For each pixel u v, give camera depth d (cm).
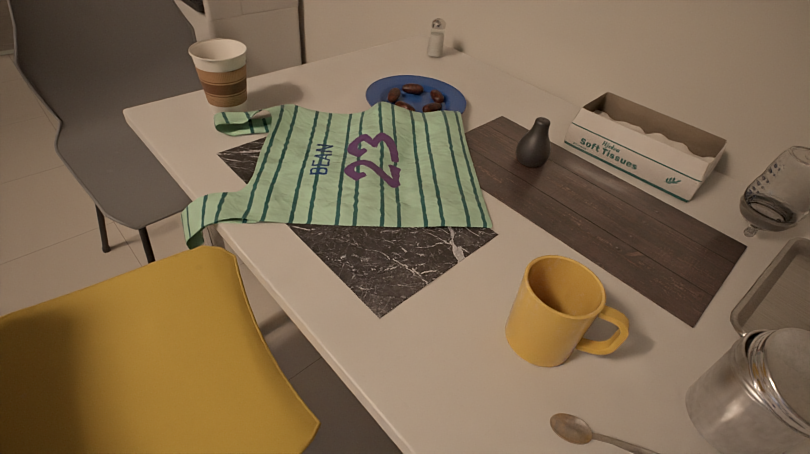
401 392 43.3
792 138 71.0
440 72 100.9
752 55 70.4
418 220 61.7
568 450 40.7
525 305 43.4
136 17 116.0
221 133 74.2
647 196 71.4
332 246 56.9
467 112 87.8
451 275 55.3
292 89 88.2
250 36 147.9
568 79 94.8
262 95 85.2
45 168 173.7
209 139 72.6
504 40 102.4
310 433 64.4
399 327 48.9
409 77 93.4
